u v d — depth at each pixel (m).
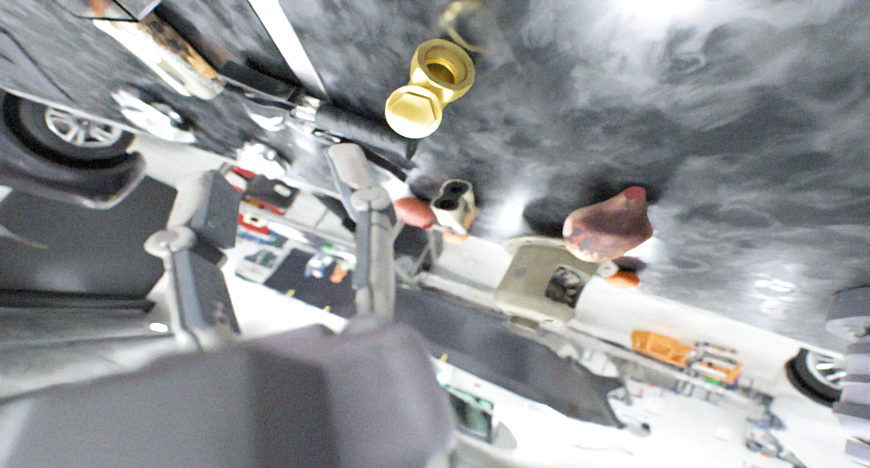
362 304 0.069
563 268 0.434
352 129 0.327
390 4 0.197
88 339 6.349
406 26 0.209
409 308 5.065
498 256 3.467
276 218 1.616
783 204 0.248
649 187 0.286
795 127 0.183
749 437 7.693
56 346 5.841
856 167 0.195
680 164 0.244
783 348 3.065
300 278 5.274
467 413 5.943
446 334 4.905
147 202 7.647
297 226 1.605
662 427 7.839
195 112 0.507
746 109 0.183
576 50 0.184
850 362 0.328
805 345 0.581
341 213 2.899
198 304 0.067
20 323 6.095
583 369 5.552
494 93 0.240
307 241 2.350
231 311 0.079
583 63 0.191
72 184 2.780
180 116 0.541
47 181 2.619
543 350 5.008
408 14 0.200
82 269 7.091
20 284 6.235
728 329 3.091
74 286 7.113
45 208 5.993
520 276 0.435
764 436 7.687
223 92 0.401
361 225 0.081
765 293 0.421
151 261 8.503
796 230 0.273
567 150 0.275
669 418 7.892
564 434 7.874
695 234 0.337
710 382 7.442
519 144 0.291
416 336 0.053
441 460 7.226
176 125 0.531
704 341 4.045
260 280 6.358
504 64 0.211
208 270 0.080
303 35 0.251
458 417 5.493
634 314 3.933
